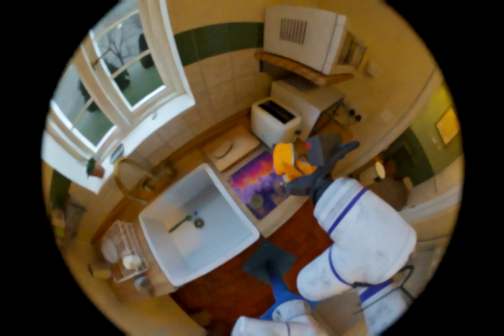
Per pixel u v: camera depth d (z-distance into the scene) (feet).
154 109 1.538
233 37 1.030
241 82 1.826
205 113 1.877
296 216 4.382
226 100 1.954
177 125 1.651
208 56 1.109
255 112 1.837
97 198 0.911
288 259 3.585
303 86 1.819
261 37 1.207
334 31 0.492
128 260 0.834
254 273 3.357
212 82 1.497
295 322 0.528
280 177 1.951
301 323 0.482
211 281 3.133
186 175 1.996
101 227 1.054
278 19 0.751
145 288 0.745
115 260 0.734
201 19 0.584
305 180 0.714
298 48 0.981
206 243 2.117
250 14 0.759
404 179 4.616
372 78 1.165
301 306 0.860
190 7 0.357
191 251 2.004
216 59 1.215
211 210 2.446
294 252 3.735
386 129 1.499
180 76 1.384
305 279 0.488
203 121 1.978
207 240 2.149
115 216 1.407
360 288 0.266
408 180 4.201
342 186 0.467
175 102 1.617
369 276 0.178
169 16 0.333
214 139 2.297
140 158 1.468
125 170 1.317
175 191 1.954
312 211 4.442
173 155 1.917
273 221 1.651
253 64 1.628
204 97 1.621
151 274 1.060
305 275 0.515
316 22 0.525
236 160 2.031
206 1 0.363
